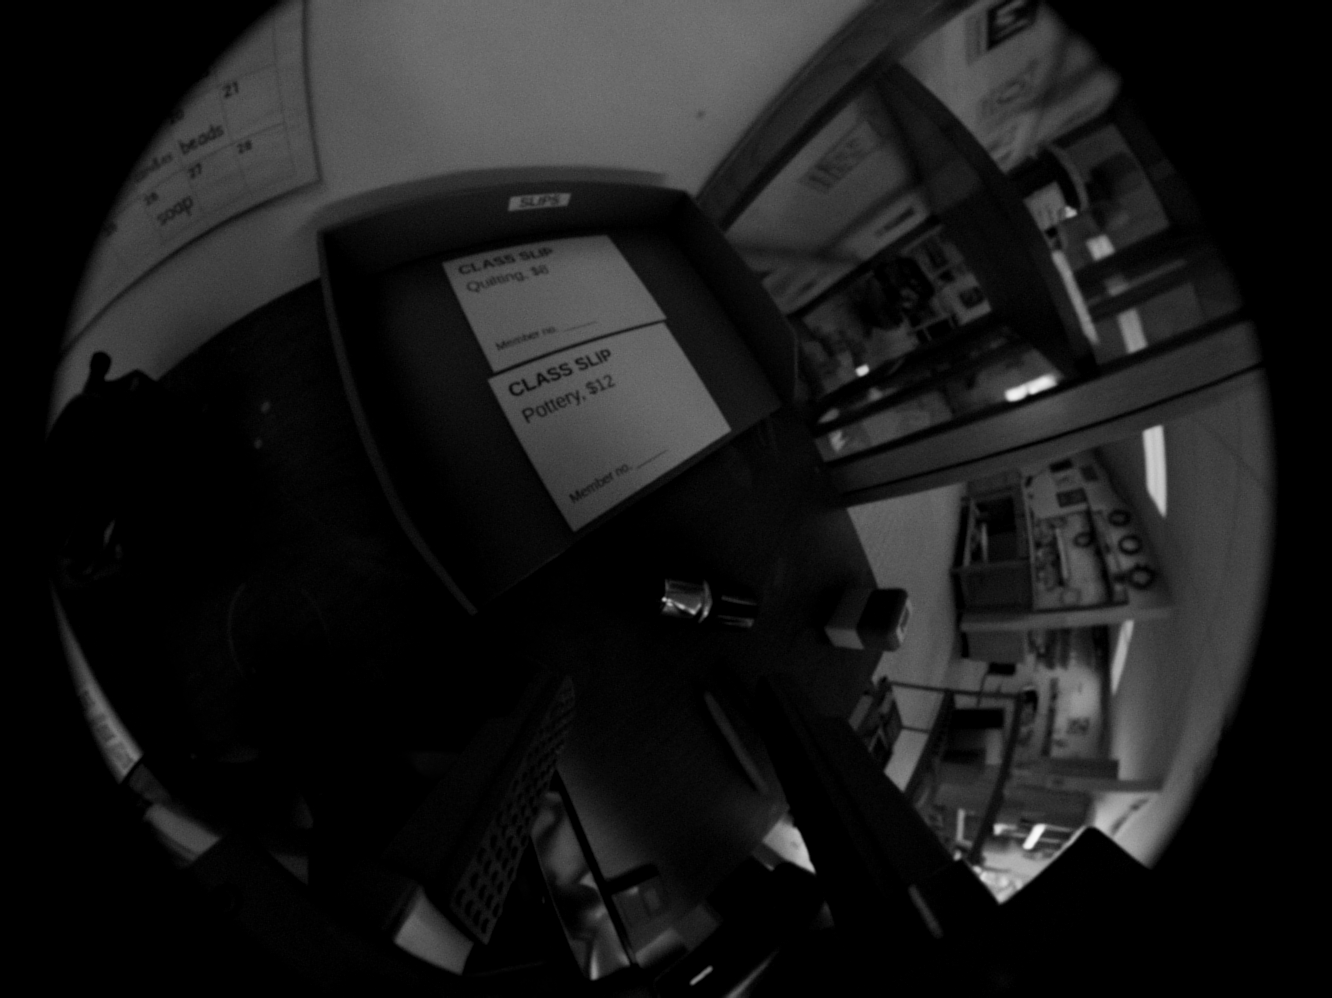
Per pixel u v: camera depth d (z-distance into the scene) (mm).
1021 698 662
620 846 143
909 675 1745
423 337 155
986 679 3147
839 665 274
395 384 144
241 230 52
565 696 80
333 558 116
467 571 147
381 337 142
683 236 270
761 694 84
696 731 191
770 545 256
